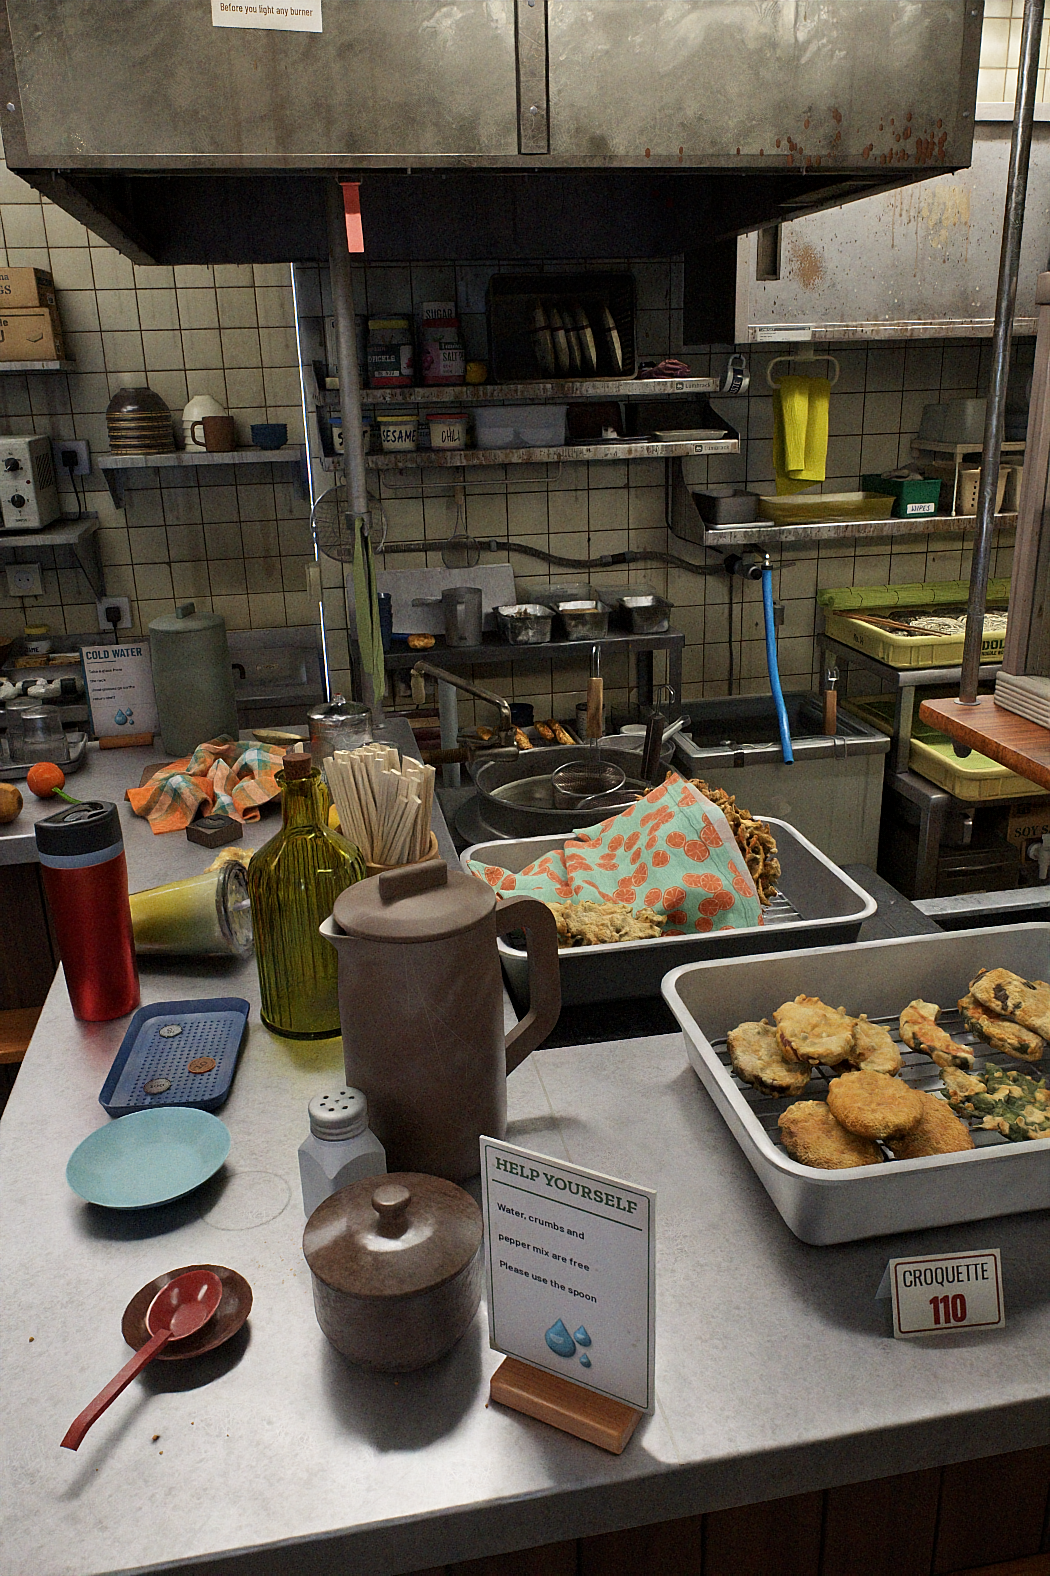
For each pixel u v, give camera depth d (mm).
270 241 2577
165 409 3054
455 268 2675
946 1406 682
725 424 2684
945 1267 734
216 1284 758
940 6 1471
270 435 3069
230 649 3390
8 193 2963
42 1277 801
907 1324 731
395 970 818
